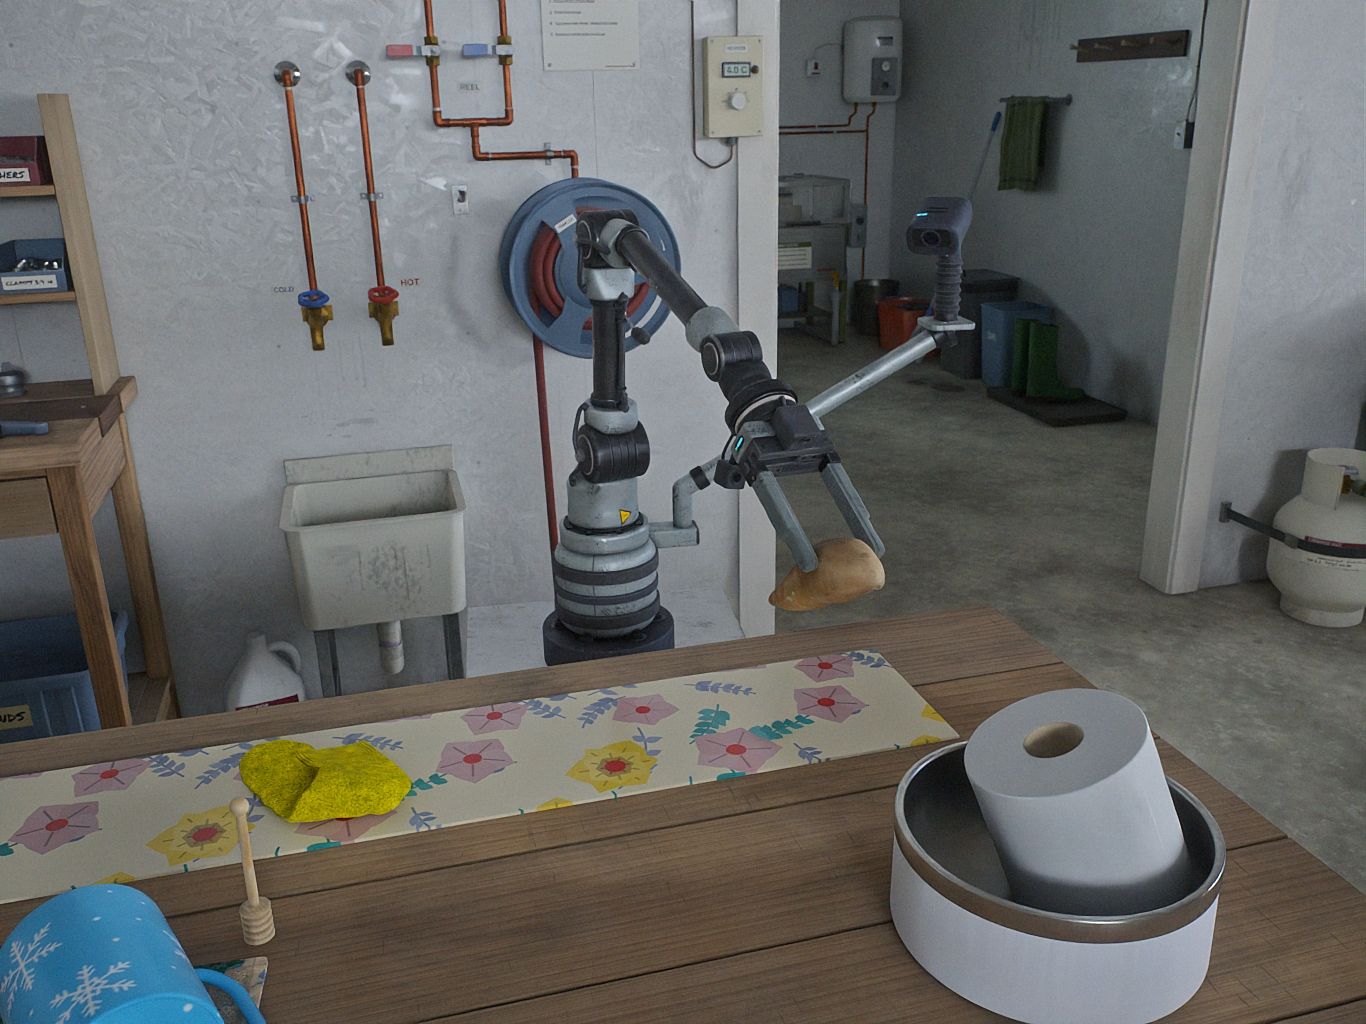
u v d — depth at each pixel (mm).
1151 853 716
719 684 1110
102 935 647
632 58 2496
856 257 7366
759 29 2540
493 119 2427
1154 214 4913
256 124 2344
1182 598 3341
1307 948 758
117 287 2371
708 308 1123
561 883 837
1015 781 726
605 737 1021
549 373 2672
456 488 2526
